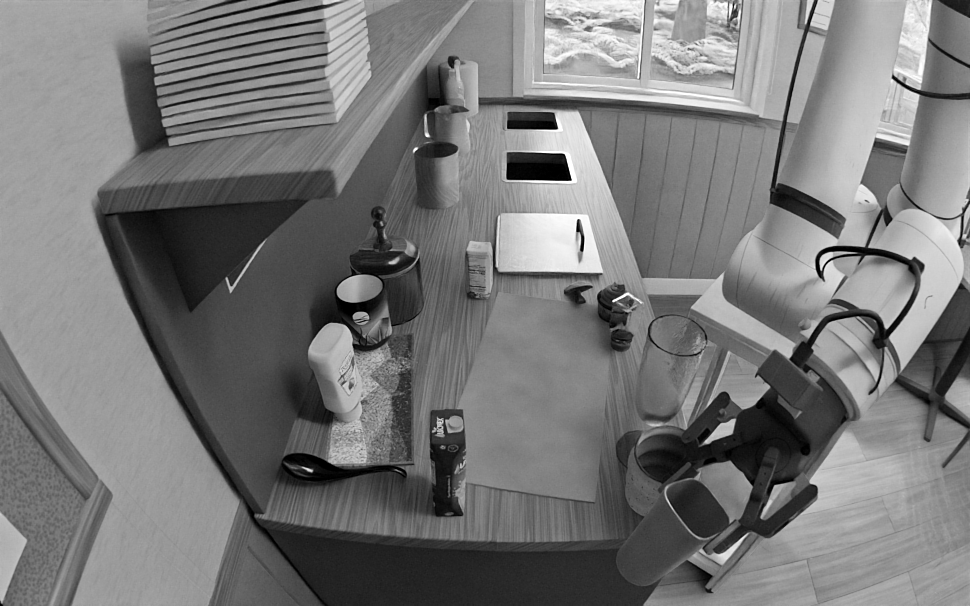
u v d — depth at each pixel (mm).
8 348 217
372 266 842
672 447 606
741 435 396
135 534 353
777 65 1792
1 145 209
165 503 414
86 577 268
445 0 1313
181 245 404
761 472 368
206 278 426
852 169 464
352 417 720
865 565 1244
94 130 315
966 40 374
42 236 266
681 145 2045
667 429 592
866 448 1653
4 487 196
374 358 832
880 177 1987
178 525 430
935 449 1572
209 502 502
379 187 1246
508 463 673
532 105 1955
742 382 2008
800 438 357
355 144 355
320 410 745
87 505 282
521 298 962
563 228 1155
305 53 341
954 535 1214
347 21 393
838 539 1356
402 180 1387
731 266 555
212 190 318
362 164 1082
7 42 189
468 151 1541
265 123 373
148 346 415
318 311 839
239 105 359
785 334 528
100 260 342
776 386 328
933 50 444
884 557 1247
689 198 2191
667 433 596
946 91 449
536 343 864
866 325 342
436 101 1970
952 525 1253
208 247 406
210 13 311
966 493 1347
